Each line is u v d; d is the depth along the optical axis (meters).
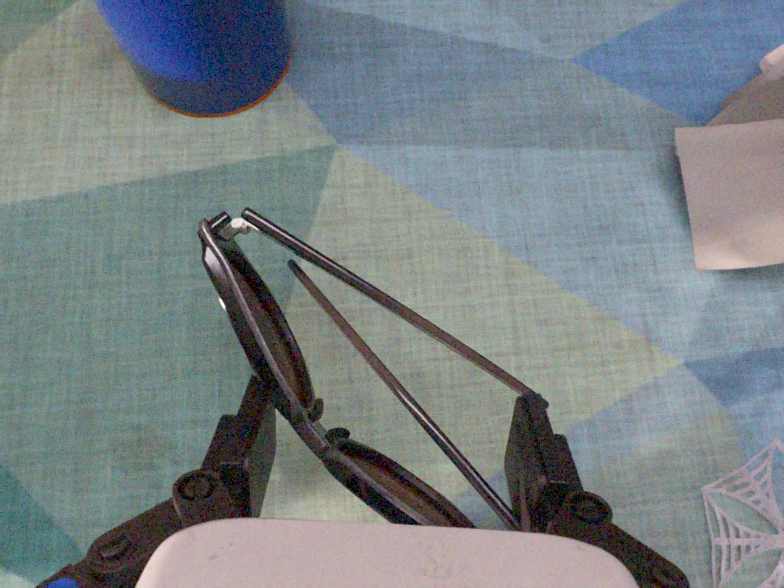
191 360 0.259
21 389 0.252
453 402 0.260
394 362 0.263
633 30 0.318
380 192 0.285
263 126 0.291
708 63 0.315
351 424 0.255
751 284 0.283
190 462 0.248
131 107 0.289
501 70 0.307
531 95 0.304
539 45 0.312
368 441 0.254
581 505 0.159
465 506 0.249
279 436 0.252
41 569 0.234
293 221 0.278
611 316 0.275
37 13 0.301
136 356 0.258
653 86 0.309
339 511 0.246
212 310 0.265
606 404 0.264
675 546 0.249
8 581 0.232
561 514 0.155
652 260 0.283
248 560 0.121
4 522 0.238
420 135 0.294
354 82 0.300
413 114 0.297
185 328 0.262
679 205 0.292
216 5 0.227
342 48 0.305
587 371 0.267
